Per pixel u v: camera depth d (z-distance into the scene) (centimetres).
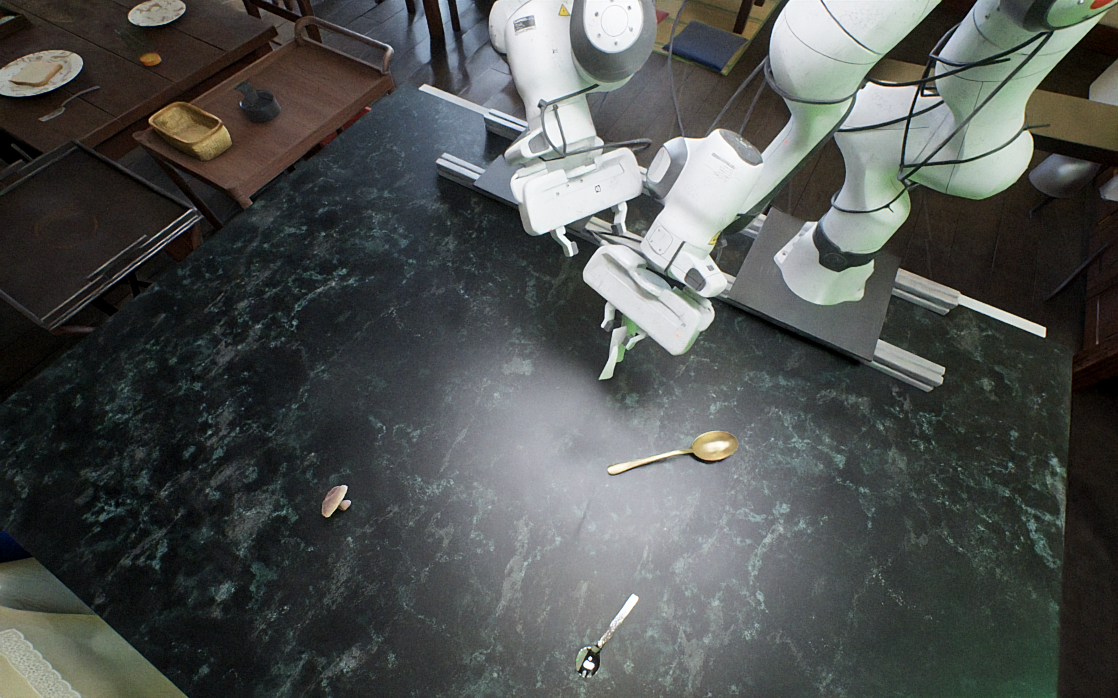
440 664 69.3
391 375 92.1
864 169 73.4
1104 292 186.1
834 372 93.8
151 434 85.6
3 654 74.5
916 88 67.7
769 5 317.7
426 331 97.1
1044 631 72.5
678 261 62.6
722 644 71.1
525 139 62.1
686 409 89.5
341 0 313.7
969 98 57.3
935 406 90.5
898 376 92.5
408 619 72.1
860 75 49.2
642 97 266.9
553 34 60.3
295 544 77.0
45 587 93.9
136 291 154.8
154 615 71.9
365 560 76.0
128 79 146.8
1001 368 94.7
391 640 70.7
